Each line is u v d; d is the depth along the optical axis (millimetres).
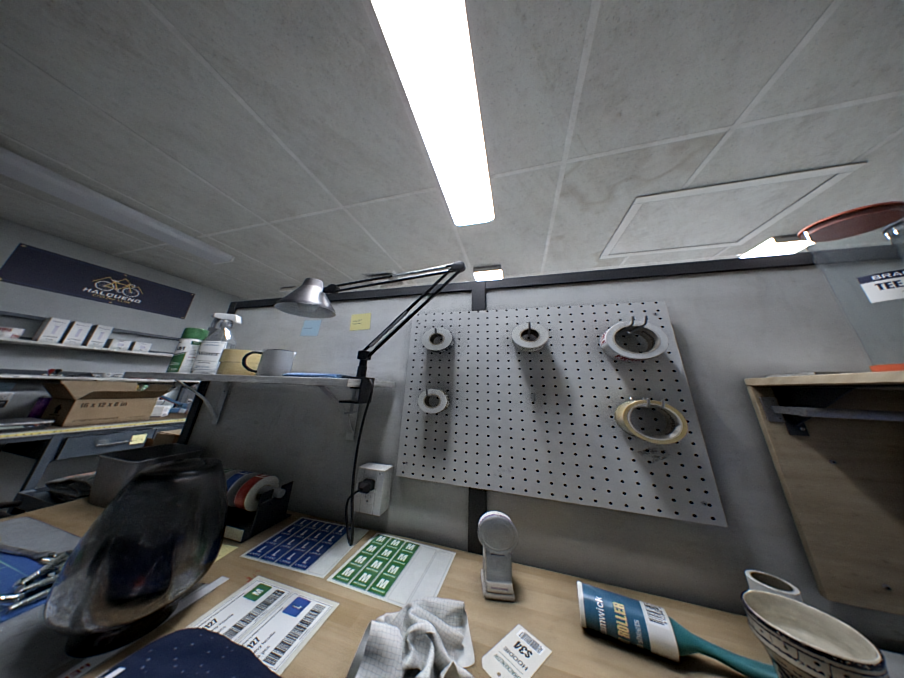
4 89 972
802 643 251
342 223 1707
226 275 2640
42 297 1939
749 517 447
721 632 373
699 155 1129
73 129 1121
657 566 458
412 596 416
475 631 360
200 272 2590
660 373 532
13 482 1794
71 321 2019
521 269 2259
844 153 1095
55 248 2004
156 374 707
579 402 556
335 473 690
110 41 820
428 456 607
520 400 592
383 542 554
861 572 380
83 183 1437
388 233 1799
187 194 1492
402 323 602
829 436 438
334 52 826
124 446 1805
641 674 313
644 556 467
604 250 1888
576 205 1460
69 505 660
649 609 356
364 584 435
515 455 556
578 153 1142
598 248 1885
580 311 623
